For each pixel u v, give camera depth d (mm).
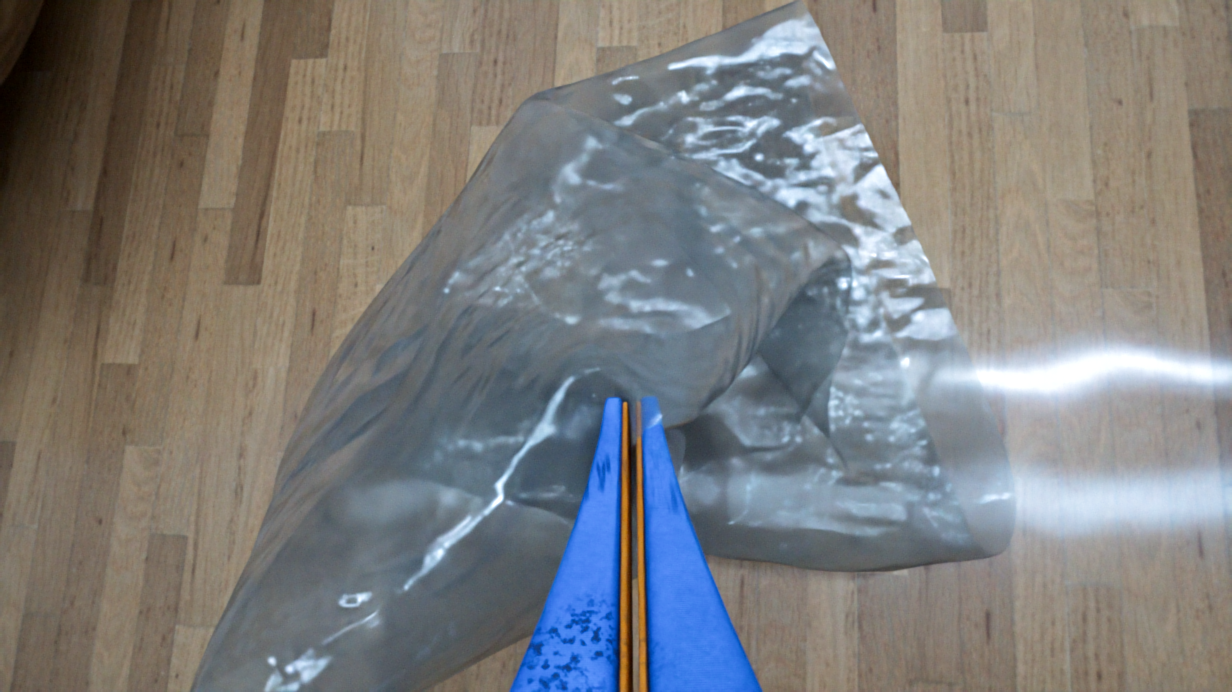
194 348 349
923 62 326
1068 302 301
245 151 364
